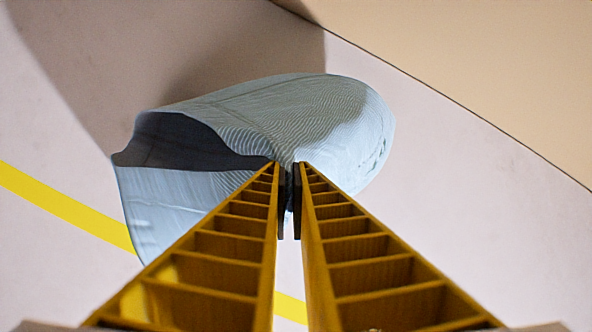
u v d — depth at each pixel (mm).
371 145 249
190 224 183
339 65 379
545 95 284
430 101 396
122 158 270
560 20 191
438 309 54
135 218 209
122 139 349
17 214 333
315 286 60
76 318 344
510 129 395
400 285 63
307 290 78
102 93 344
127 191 206
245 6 363
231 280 59
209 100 234
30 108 333
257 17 365
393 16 291
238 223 79
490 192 410
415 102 393
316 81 250
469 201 406
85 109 342
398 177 392
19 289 334
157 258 58
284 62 371
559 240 430
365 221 81
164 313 51
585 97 251
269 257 61
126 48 347
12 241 332
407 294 51
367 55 383
